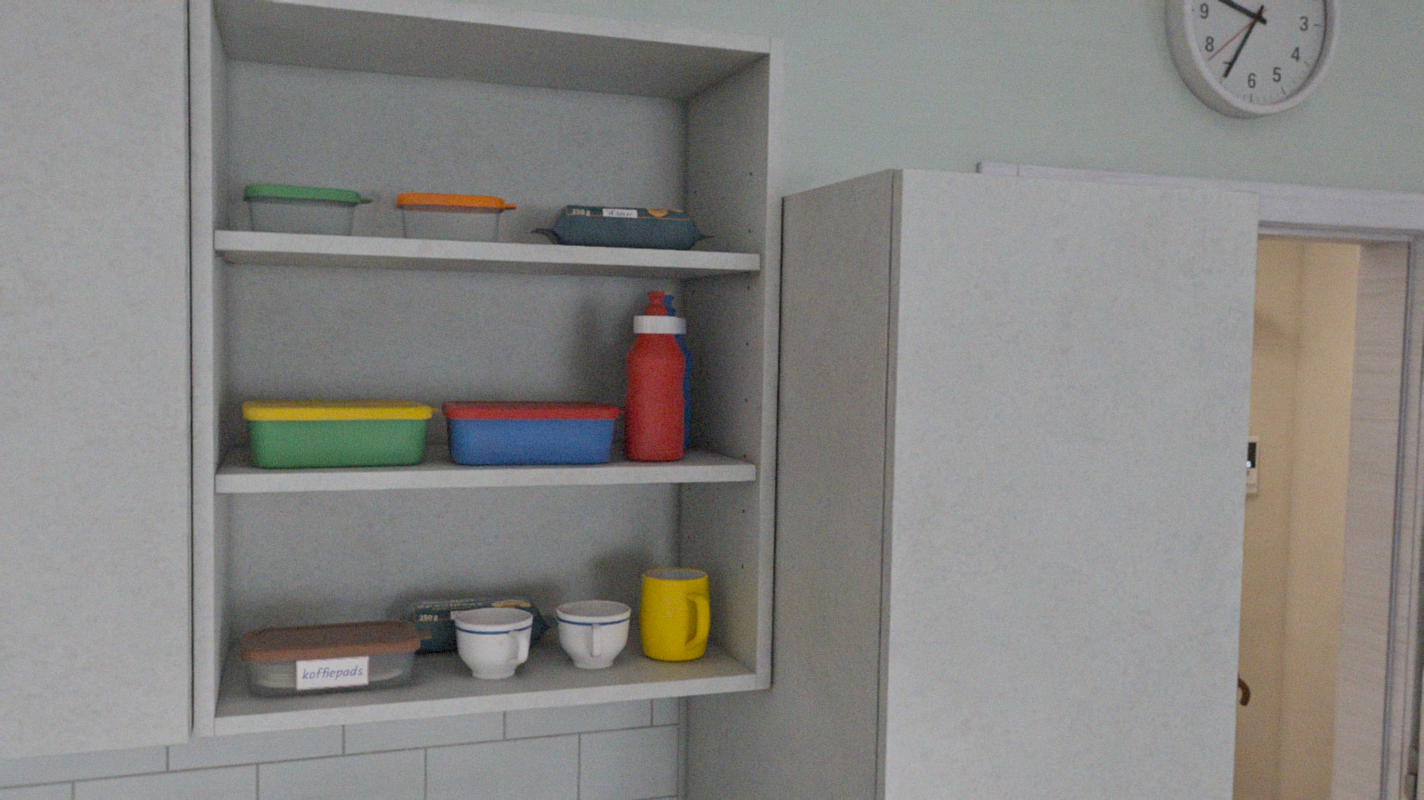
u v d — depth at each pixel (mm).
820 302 1237
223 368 1320
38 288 1078
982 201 1102
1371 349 2137
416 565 1509
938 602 1113
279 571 1456
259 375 1435
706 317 1514
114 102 1089
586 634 1341
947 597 1116
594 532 1582
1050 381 1138
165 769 1446
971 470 1116
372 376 1477
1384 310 2111
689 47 1293
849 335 1173
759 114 1341
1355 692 2170
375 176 1464
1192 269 1183
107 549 1110
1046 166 1780
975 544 1122
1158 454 1183
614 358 1576
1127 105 1834
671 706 1651
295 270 1441
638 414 1349
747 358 1377
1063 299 1137
